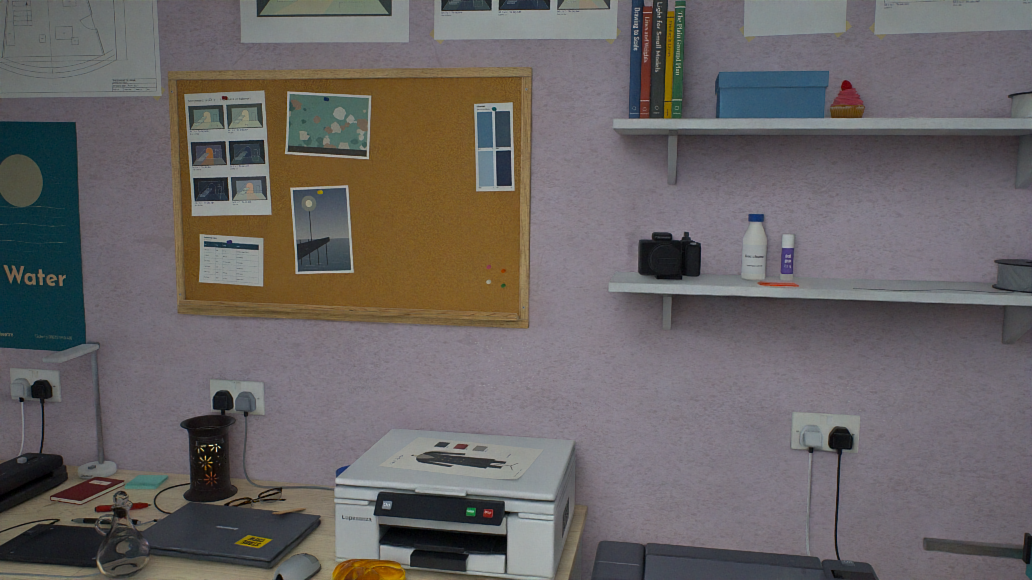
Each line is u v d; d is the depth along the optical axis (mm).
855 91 1675
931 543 1595
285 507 1986
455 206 1992
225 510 1899
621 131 1794
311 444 2147
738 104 1688
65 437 2272
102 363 2224
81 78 2129
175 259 2130
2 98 2178
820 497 1940
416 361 2070
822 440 1893
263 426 2165
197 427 2077
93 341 2161
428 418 2083
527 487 1637
